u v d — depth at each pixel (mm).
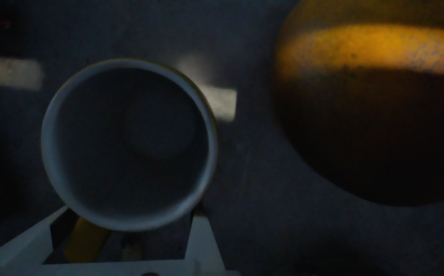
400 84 192
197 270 130
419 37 192
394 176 211
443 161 203
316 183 321
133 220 224
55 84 313
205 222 209
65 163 228
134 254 318
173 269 130
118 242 334
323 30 206
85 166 250
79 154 248
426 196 221
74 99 224
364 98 198
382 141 201
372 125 200
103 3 301
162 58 307
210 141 209
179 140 311
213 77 309
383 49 193
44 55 309
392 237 328
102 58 308
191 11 301
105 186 254
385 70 193
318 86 209
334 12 205
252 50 304
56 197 329
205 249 179
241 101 311
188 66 308
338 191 322
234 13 300
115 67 204
